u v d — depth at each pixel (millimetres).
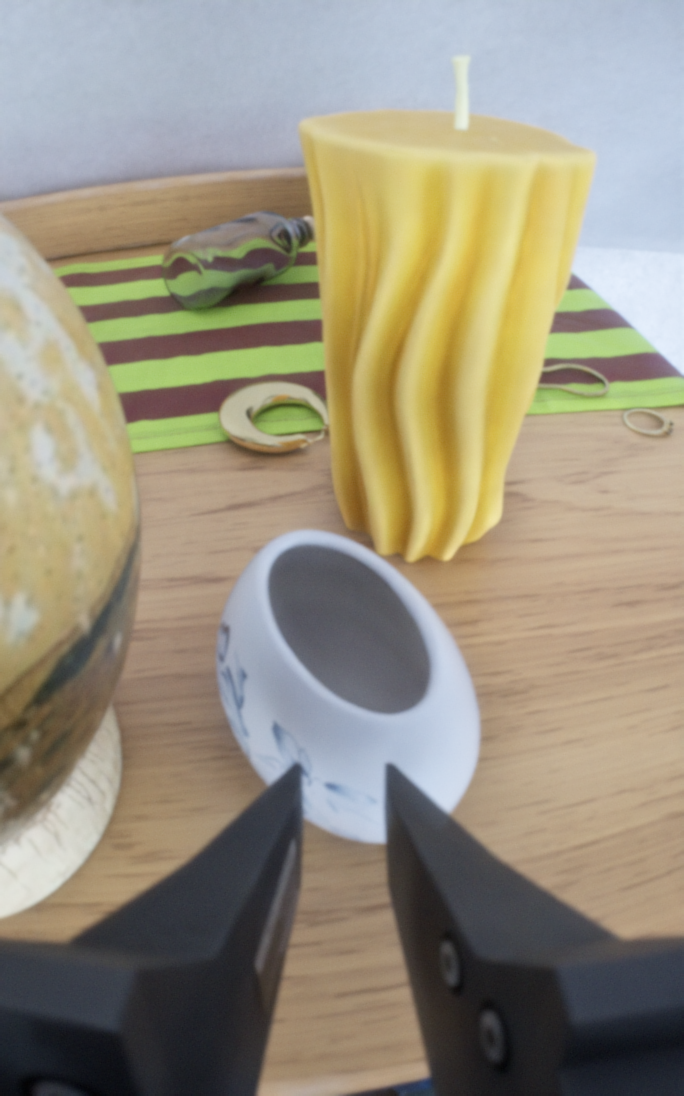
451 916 71
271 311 351
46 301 89
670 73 381
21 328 80
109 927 66
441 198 136
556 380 307
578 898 144
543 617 207
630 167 520
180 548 225
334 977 131
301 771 116
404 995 128
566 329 348
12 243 87
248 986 75
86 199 395
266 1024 84
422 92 411
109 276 391
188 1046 54
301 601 193
